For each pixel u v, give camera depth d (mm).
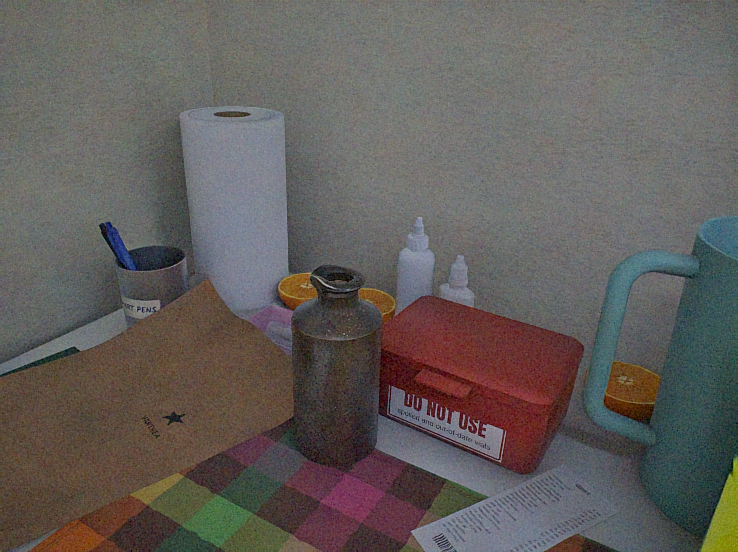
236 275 686
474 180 647
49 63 600
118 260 610
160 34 705
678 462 412
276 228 691
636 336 614
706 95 509
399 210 710
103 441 482
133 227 739
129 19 665
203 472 459
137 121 707
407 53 636
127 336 617
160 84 722
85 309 707
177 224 800
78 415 511
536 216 625
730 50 490
